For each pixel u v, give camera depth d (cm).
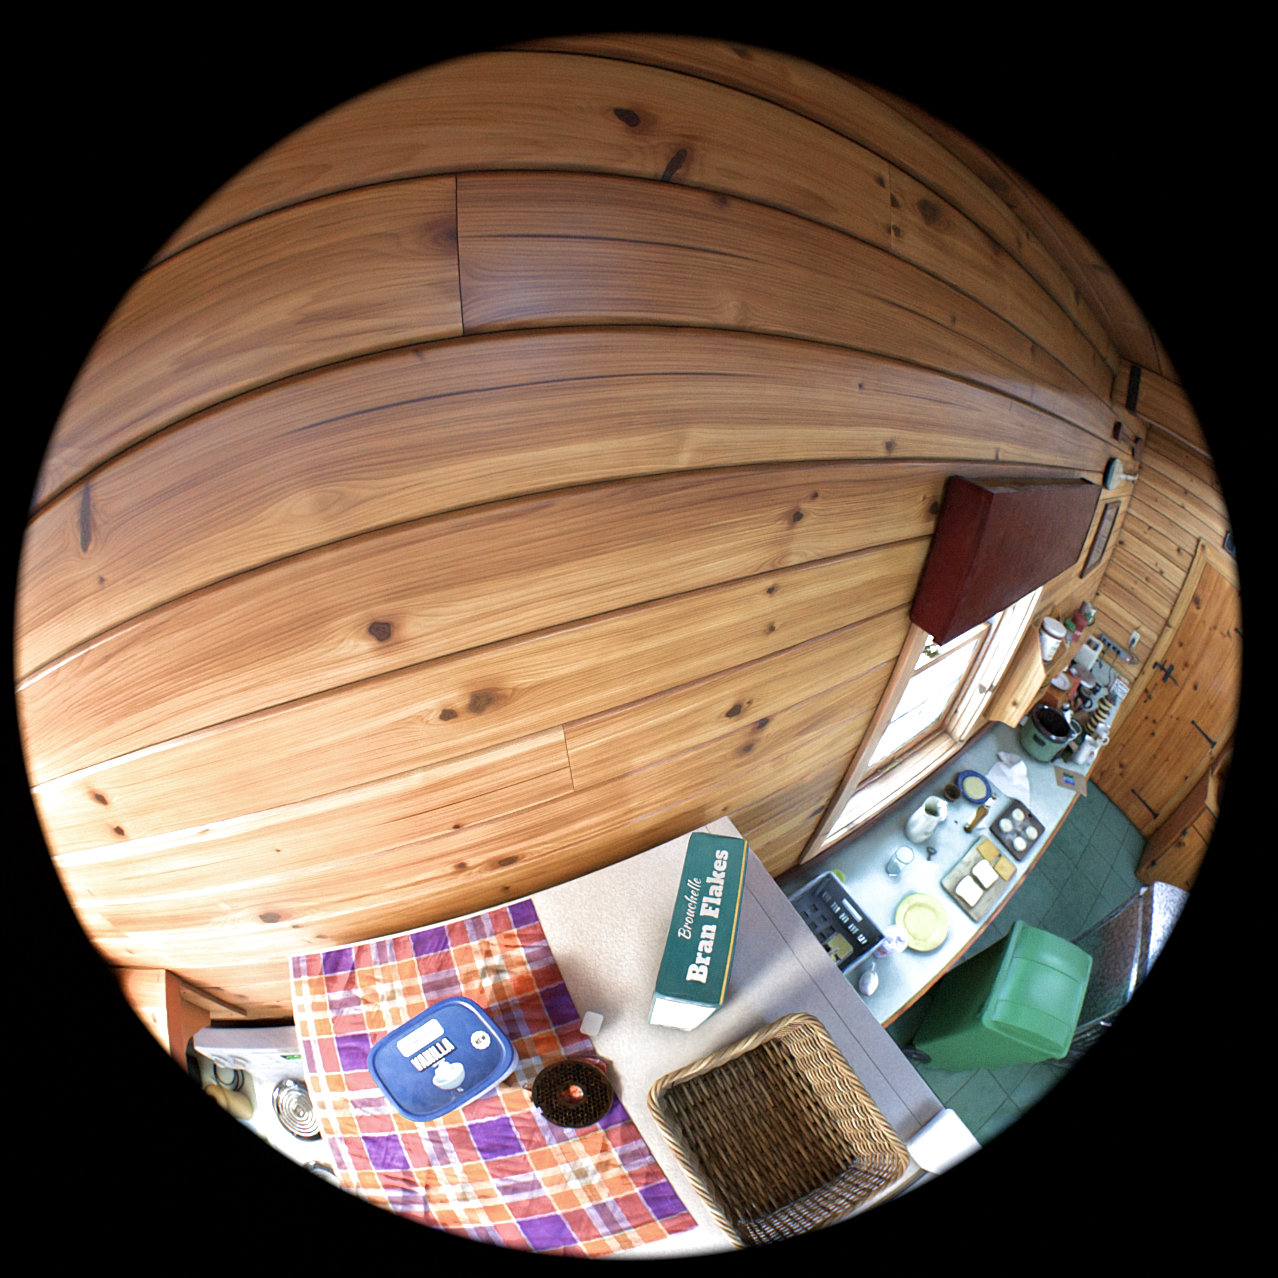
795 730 74.8
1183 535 134.5
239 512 24.2
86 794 24.1
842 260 31.2
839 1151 26.5
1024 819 137.4
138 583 21.6
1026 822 136.0
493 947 53.1
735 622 52.6
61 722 20.0
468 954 51.9
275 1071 66.2
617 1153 30.2
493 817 53.8
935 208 29.0
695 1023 37.6
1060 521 69.9
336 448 25.6
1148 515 159.6
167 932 38.8
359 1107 30.4
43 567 14.6
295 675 32.8
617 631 45.8
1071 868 184.5
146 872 32.6
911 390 44.0
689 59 13.6
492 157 17.6
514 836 57.9
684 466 38.5
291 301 18.3
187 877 36.5
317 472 25.8
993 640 131.5
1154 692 175.8
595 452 34.4
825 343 37.2
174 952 41.5
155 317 12.9
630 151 20.2
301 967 45.3
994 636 130.8
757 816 89.7
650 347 31.0
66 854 23.8
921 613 67.8
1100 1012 69.2
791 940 53.1
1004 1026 83.1
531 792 54.0
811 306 33.4
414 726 41.3
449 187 18.1
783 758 79.0
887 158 23.6
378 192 16.3
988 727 174.3
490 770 49.0
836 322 35.3
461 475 31.0
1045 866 192.5
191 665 27.2
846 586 58.7
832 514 49.8
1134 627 189.5
